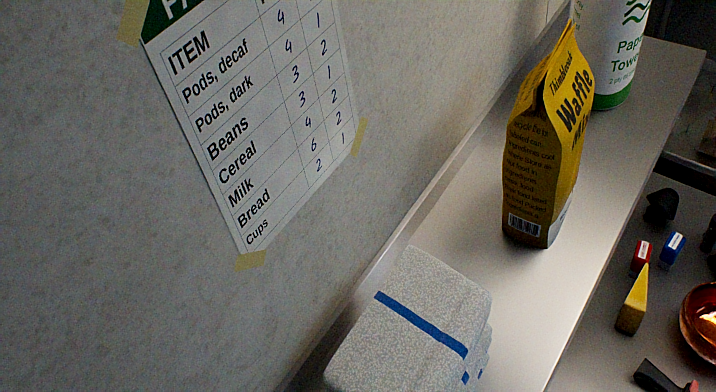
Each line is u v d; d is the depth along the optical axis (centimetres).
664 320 126.7
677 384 117.0
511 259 77.1
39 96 33.6
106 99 37.2
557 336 68.2
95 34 35.1
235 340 58.2
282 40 48.8
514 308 72.1
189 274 49.3
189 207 46.7
